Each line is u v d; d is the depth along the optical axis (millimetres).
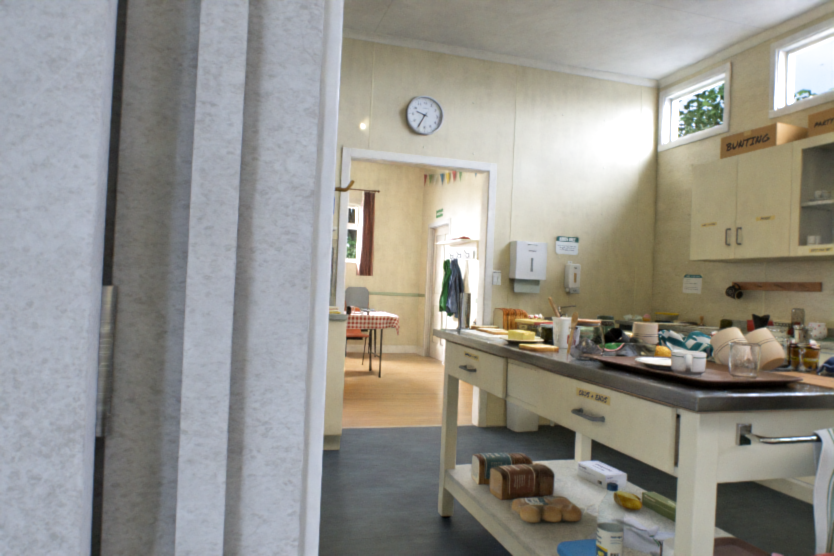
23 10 311
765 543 2752
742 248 3985
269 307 393
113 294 363
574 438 4631
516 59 4958
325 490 3227
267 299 393
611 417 1616
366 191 9750
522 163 5005
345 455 3904
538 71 5044
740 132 4474
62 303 318
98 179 327
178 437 378
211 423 372
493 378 2358
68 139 319
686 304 4941
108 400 362
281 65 395
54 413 317
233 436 387
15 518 311
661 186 5302
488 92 4917
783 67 4174
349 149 4582
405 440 4353
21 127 311
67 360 319
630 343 2066
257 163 391
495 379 2340
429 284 9680
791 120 4053
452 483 2804
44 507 316
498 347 2249
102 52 324
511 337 2380
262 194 392
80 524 322
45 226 315
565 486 2715
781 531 2904
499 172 4946
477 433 4660
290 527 397
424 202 10028
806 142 3556
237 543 388
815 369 1868
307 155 400
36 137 313
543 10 4102
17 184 311
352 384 6666
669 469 1396
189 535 368
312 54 400
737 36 4347
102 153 336
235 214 376
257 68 391
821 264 3798
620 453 4245
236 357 387
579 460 3124
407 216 10040
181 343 378
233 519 387
